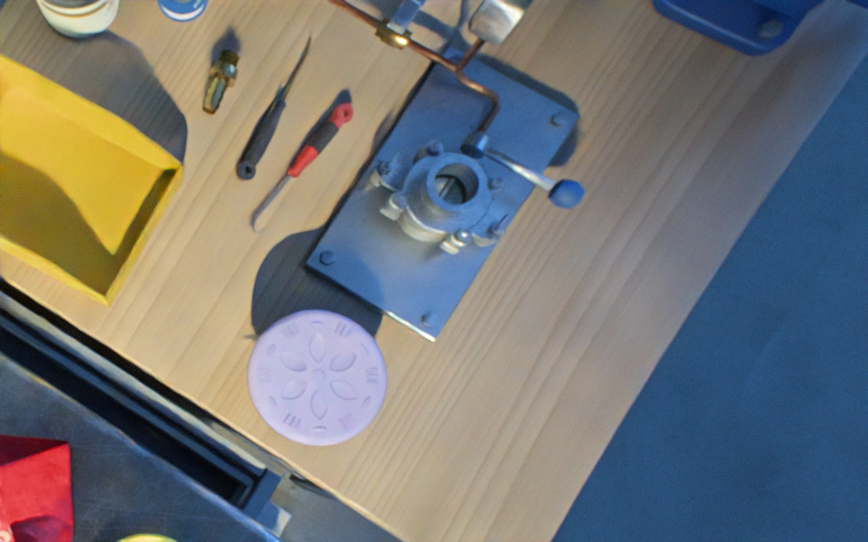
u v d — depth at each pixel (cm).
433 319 71.8
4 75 74.8
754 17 75.8
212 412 72.6
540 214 75.0
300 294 74.1
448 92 75.7
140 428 79.9
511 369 72.8
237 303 74.1
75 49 78.3
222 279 74.5
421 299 72.7
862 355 162.2
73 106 72.5
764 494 158.3
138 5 78.9
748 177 75.2
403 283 72.9
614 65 77.1
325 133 74.9
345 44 77.9
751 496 158.3
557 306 73.6
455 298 72.7
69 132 76.5
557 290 73.9
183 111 77.1
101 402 80.4
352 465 71.6
